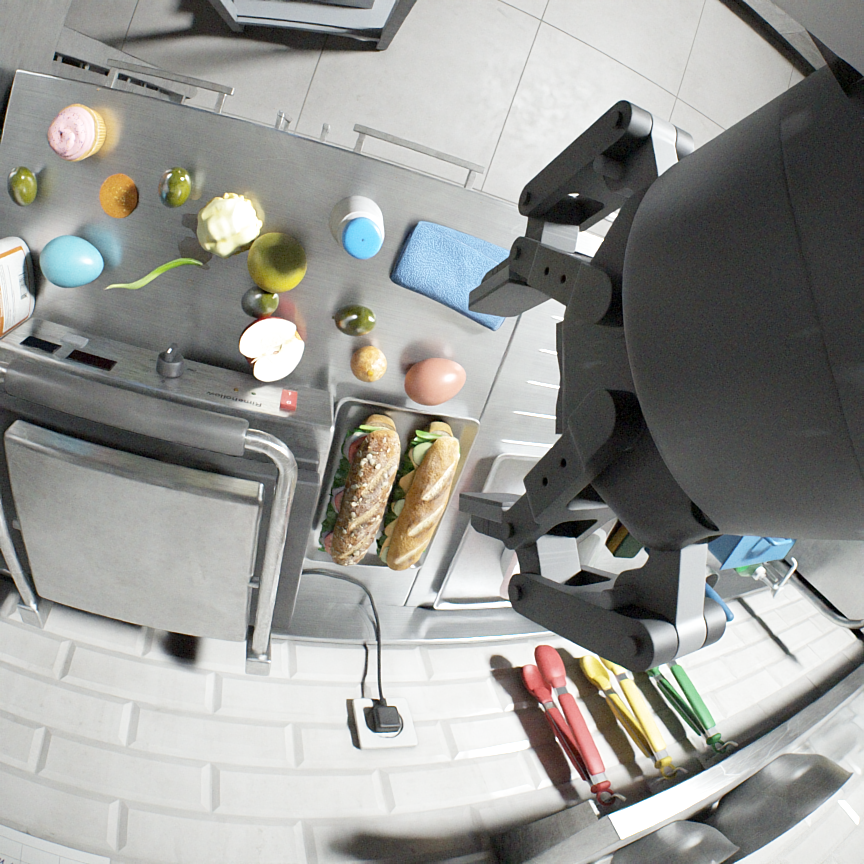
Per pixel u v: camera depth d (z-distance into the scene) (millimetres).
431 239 542
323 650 615
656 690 689
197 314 507
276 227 506
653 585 87
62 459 315
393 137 595
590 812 282
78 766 262
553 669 625
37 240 416
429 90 1341
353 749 464
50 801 197
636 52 1482
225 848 260
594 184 137
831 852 289
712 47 1557
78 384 296
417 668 641
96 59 550
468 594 779
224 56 1136
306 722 483
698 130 1649
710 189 58
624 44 1461
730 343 51
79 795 228
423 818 386
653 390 62
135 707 385
